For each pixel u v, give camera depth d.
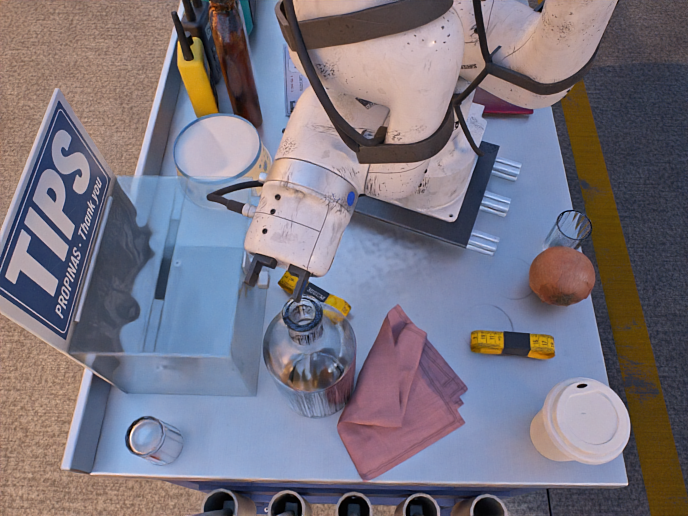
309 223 0.411
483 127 0.665
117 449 0.582
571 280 0.603
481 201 0.704
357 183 0.428
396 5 0.317
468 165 0.642
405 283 0.676
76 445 0.538
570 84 0.438
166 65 0.789
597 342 0.639
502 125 0.799
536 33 0.407
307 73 0.348
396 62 0.339
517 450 0.582
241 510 0.602
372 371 0.604
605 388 0.509
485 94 0.812
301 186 0.403
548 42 0.390
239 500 0.601
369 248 0.700
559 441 0.497
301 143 0.413
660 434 1.452
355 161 0.418
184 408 0.603
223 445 0.584
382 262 0.690
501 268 0.686
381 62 0.341
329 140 0.411
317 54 0.352
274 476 0.569
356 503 0.631
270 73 0.850
